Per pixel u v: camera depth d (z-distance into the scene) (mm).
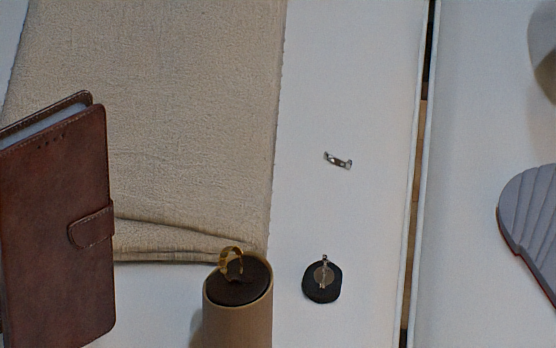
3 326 1044
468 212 1176
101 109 991
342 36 1297
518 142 1222
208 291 1054
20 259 1009
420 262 1174
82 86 1218
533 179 1181
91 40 1253
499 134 1228
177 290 1117
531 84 1265
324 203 1176
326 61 1277
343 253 1146
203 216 1134
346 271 1135
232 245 1126
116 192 1146
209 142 1181
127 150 1174
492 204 1180
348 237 1156
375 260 1147
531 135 1227
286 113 1236
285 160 1203
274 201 1175
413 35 1319
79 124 986
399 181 1209
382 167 1206
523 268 1139
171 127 1189
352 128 1229
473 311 1114
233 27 1267
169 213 1133
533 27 1310
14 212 987
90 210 1026
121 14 1274
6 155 962
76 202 1015
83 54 1242
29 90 1214
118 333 1091
